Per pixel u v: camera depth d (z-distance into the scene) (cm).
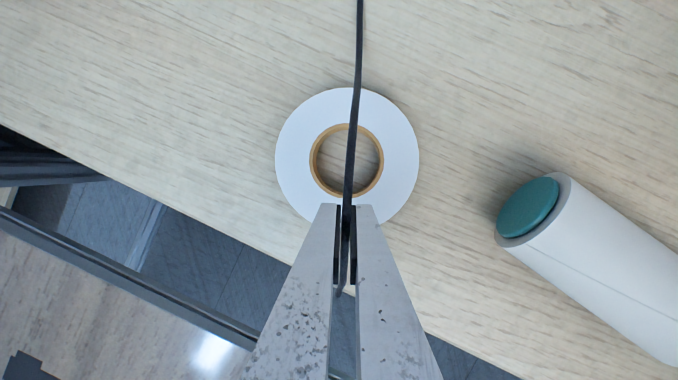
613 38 17.9
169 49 19.3
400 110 18.8
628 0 17.7
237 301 114.9
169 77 19.4
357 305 9.8
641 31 17.8
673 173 18.3
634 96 18.1
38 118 20.0
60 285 31.7
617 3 17.8
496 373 111.9
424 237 19.3
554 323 19.3
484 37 18.3
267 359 7.6
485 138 18.7
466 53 18.4
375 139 17.4
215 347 31.3
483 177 18.9
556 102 18.3
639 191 18.5
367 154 19.1
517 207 16.8
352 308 112.8
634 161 18.4
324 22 18.7
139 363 31.9
